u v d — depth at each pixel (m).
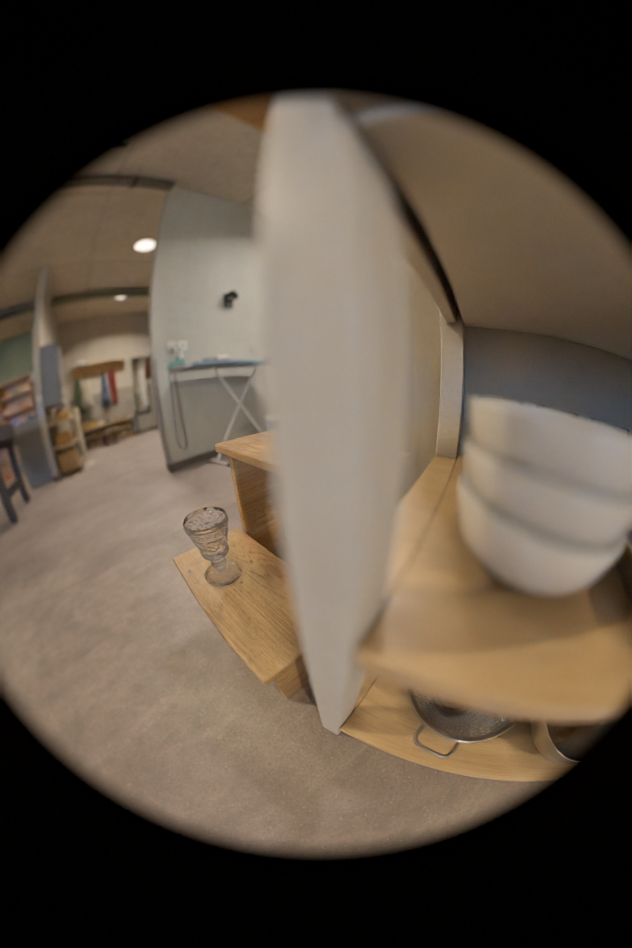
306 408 0.069
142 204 0.810
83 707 0.181
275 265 0.056
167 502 1.316
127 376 4.023
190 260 1.358
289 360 0.067
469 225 0.068
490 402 0.097
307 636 0.126
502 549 0.097
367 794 0.143
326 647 0.117
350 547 0.077
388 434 0.071
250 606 0.390
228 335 1.970
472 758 0.122
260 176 0.960
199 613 0.605
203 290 1.592
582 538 0.062
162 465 2.050
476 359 0.330
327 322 0.055
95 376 3.381
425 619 0.112
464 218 0.063
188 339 1.666
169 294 1.367
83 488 1.560
